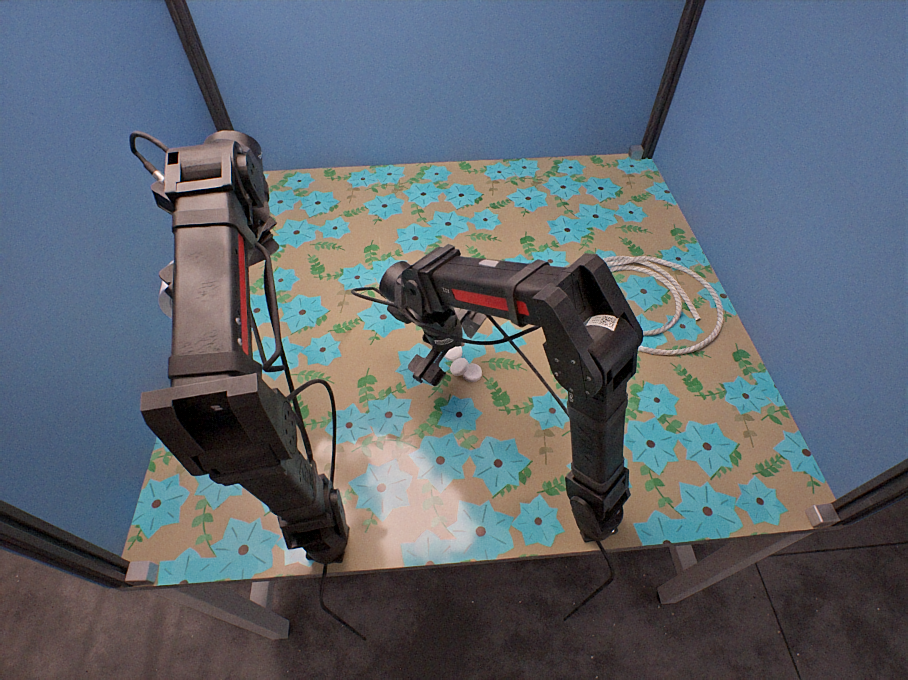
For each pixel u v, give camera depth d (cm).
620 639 130.1
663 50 113.5
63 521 61.8
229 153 45.4
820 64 74.7
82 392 67.0
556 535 74.7
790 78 81.1
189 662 127.0
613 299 48.7
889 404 67.1
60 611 133.8
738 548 96.2
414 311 68.1
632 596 136.4
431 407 87.9
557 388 90.2
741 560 95.4
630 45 112.1
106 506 70.2
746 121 93.3
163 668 126.1
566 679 124.9
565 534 74.7
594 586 138.0
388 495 78.4
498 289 52.4
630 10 106.2
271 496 52.5
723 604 134.9
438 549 73.5
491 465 81.4
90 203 70.9
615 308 48.8
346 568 71.9
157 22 92.3
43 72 62.9
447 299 61.6
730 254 101.5
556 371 50.6
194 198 44.0
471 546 73.7
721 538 74.4
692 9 104.2
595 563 141.6
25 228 58.8
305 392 89.8
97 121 73.4
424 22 105.1
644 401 88.5
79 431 65.9
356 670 126.2
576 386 49.7
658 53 114.0
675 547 123.2
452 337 68.4
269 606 117.4
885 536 145.3
